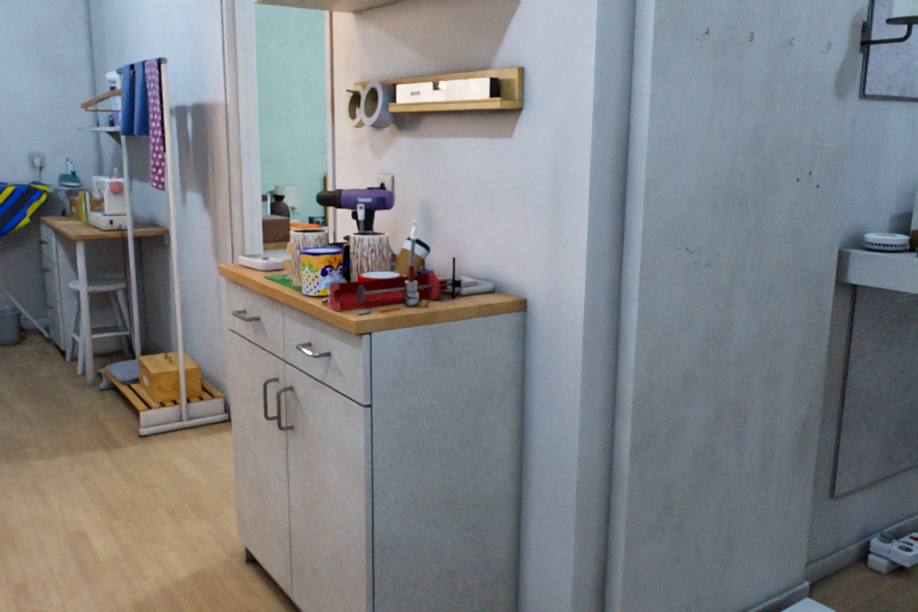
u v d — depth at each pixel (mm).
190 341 4011
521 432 1865
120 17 4477
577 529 1760
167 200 4087
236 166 3275
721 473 1929
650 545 1828
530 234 1772
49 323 4799
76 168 5209
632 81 1619
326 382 1758
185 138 3736
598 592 1834
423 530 1756
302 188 6082
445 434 1744
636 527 1790
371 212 2127
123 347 4641
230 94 3212
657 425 1770
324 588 1886
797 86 1837
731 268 1818
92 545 2500
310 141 6053
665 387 1763
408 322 1643
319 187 6156
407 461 1701
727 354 1864
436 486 1755
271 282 1969
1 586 2270
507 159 1811
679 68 1620
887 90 2106
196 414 3531
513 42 1752
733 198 1781
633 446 1738
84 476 2999
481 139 1882
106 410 3712
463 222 1976
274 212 4210
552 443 1784
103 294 4572
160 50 3917
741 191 1791
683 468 1846
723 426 1902
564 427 1746
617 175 1645
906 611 2193
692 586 1943
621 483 1763
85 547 2488
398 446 1682
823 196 1965
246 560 2409
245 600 2214
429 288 1771
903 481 2549
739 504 1992
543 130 1702
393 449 1676
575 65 1604
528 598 1917
